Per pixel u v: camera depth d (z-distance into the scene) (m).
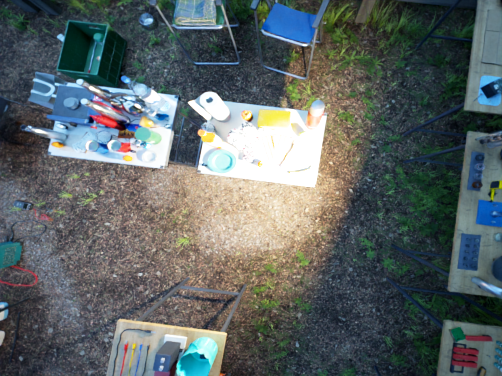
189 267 1.921
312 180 1.264
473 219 1.189
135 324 1.163
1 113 1.692
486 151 1.210
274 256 1.926
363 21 2.030
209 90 2.015
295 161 1.271
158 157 1.275
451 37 1.852
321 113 1.037
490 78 1.230
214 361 1.151
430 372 1.866
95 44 2.022
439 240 1.924
